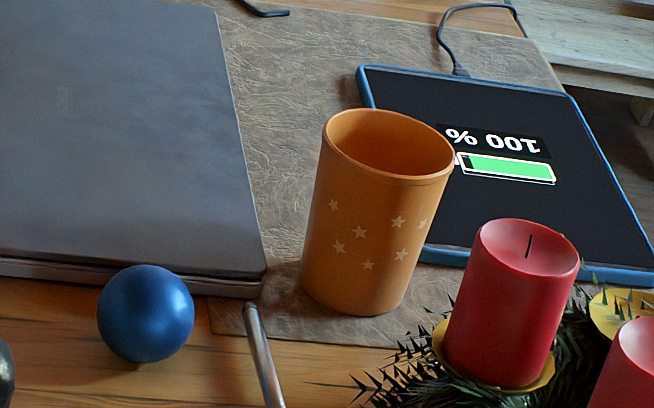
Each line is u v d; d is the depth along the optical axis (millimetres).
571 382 805
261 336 827
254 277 867
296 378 827
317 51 1161
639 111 3002
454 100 1120
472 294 730
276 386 794
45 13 1077
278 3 1219
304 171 1008
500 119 1111
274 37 1166
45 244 843
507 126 1104
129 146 950
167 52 1066
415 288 922
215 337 841
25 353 794
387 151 901
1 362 444
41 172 903
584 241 992
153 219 888
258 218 949
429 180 839
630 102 3078
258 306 872
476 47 1231
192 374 810
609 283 974
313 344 856
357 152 899
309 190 990
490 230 739
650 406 642
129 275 789
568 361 802
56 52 1032
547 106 1146
